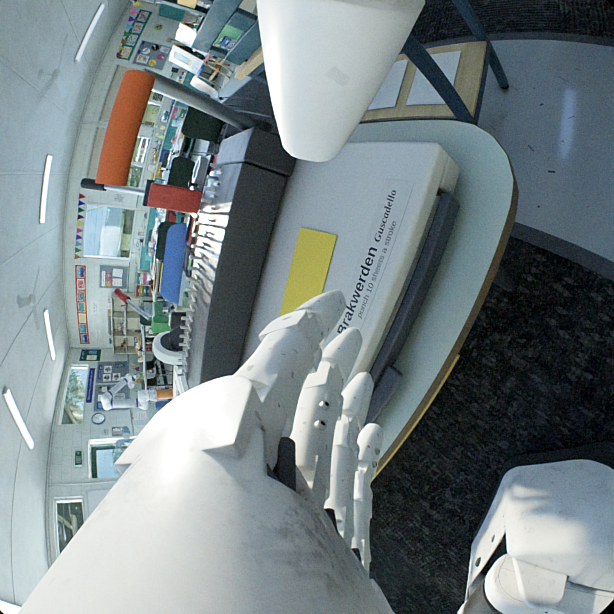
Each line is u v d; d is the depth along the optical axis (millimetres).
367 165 162
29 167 2077
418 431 815
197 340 294
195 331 303
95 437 3692
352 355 95
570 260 451
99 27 2053
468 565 517
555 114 405
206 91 2107
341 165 183
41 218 2904
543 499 294
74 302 5154
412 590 649
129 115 134
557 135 420
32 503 1649
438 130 157
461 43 421
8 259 2014
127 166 156
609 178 319
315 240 205
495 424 598
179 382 926
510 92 504
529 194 531
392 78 634
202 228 299
